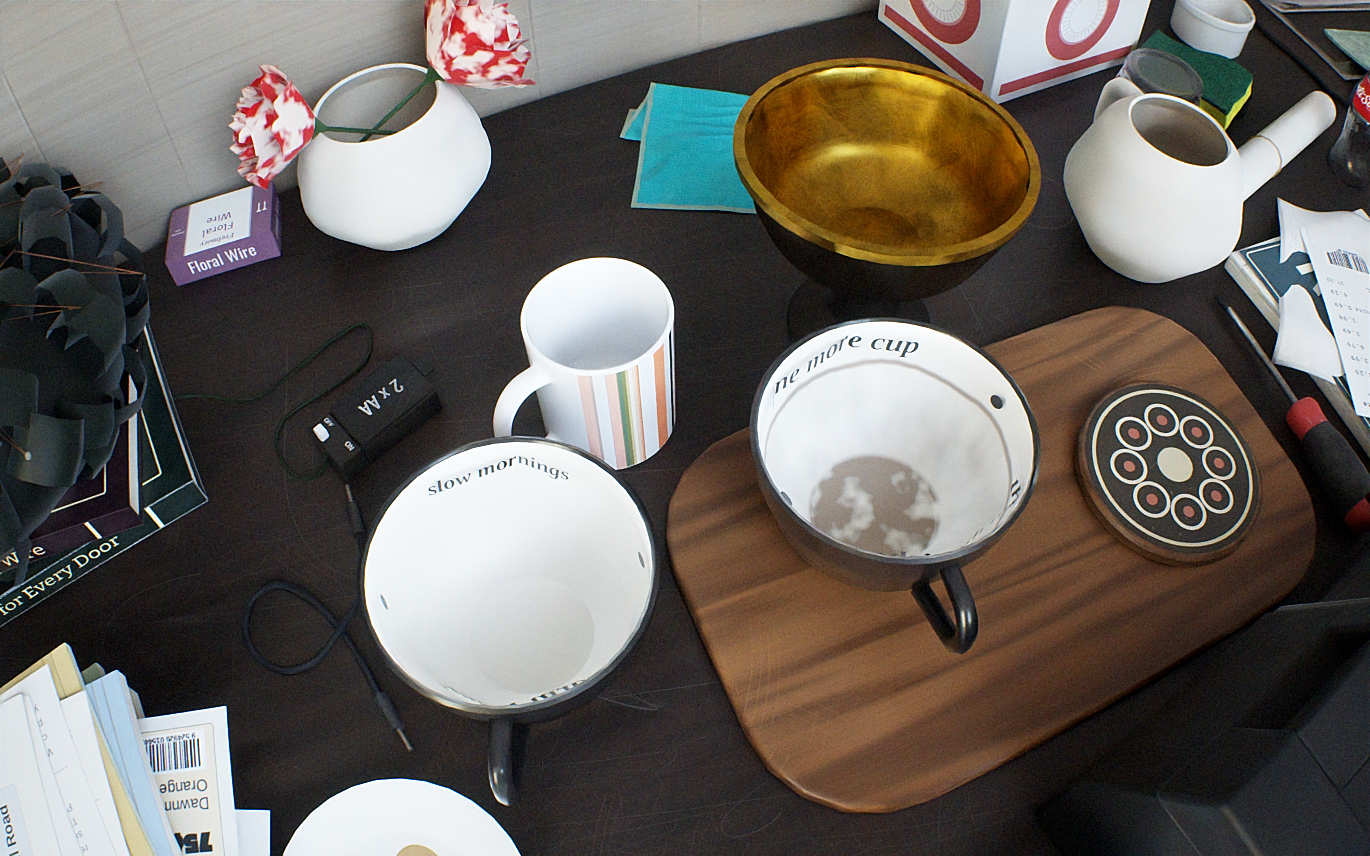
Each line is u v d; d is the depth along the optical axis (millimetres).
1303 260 672
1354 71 872
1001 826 467
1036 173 515
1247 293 672
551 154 747
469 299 663
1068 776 481
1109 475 555
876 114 592
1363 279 663
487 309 658
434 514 501
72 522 508
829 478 559
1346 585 450
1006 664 504
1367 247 680
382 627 451
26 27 522
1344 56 896
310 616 532
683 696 510
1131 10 780
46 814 382
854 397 551
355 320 654
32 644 511
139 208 692
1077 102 799
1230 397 602
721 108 768
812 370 527
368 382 597
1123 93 662
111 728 427
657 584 448
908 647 510
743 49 828
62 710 419
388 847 458
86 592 534
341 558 553
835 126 594
